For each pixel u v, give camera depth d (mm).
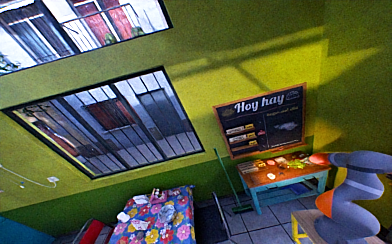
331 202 745
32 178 1455
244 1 885
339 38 944
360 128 1064
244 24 949
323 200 779
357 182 706
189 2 860
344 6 851
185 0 854
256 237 1455
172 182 1717
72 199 1688
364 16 789
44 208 1721
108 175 1615
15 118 1168
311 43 1055
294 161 1483
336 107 1171
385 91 841
